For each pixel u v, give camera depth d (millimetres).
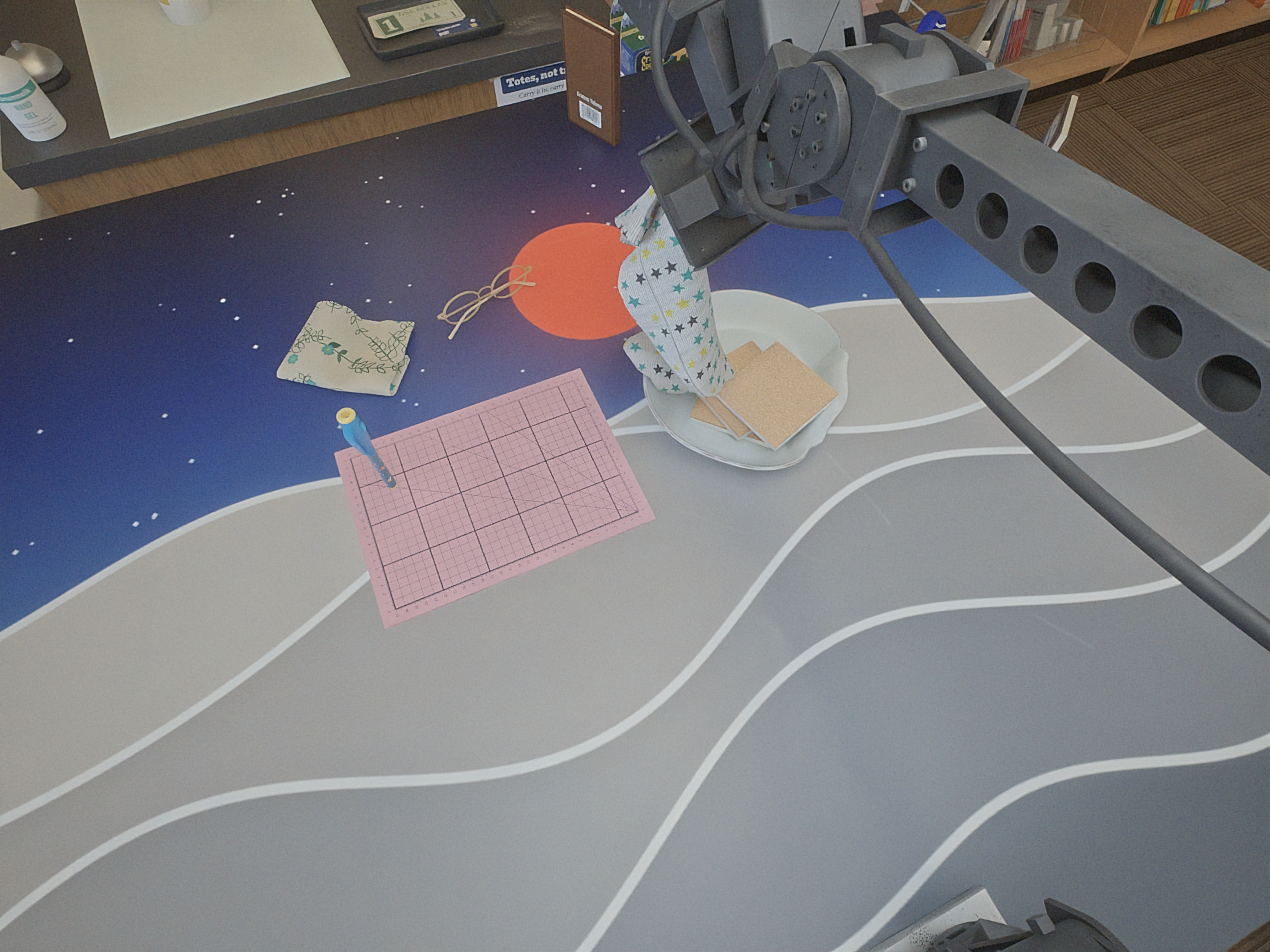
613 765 619
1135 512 757
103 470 739
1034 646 683
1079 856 597
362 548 705
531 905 567
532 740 627
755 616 688
